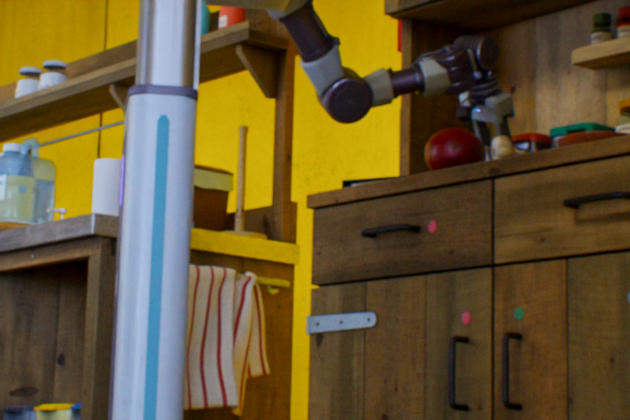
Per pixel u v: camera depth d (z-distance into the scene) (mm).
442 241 2947
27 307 4103
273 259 3889
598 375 2612
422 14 3441
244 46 3990
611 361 2595
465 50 3114
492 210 2861
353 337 3103
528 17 3431
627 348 2573
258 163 4253
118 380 2517
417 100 3450
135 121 2596
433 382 2910
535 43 3423
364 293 3097
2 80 5496
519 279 2781
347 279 3143
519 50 3457
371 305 3076
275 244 3900
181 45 2634
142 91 2598
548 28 3399
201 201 4015
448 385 2822
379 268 3073
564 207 2724
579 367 2646
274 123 4023
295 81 4182
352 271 3134
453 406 2812
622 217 2621
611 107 3228
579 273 2676
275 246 3899
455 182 2937
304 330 3993
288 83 4014
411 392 2952
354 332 3102
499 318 2804
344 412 3090
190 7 2653
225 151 4382
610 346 2601
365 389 3053
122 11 4934
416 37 3476
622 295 2597
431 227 2975
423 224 2994
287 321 3903
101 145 4909
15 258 3911
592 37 3224
